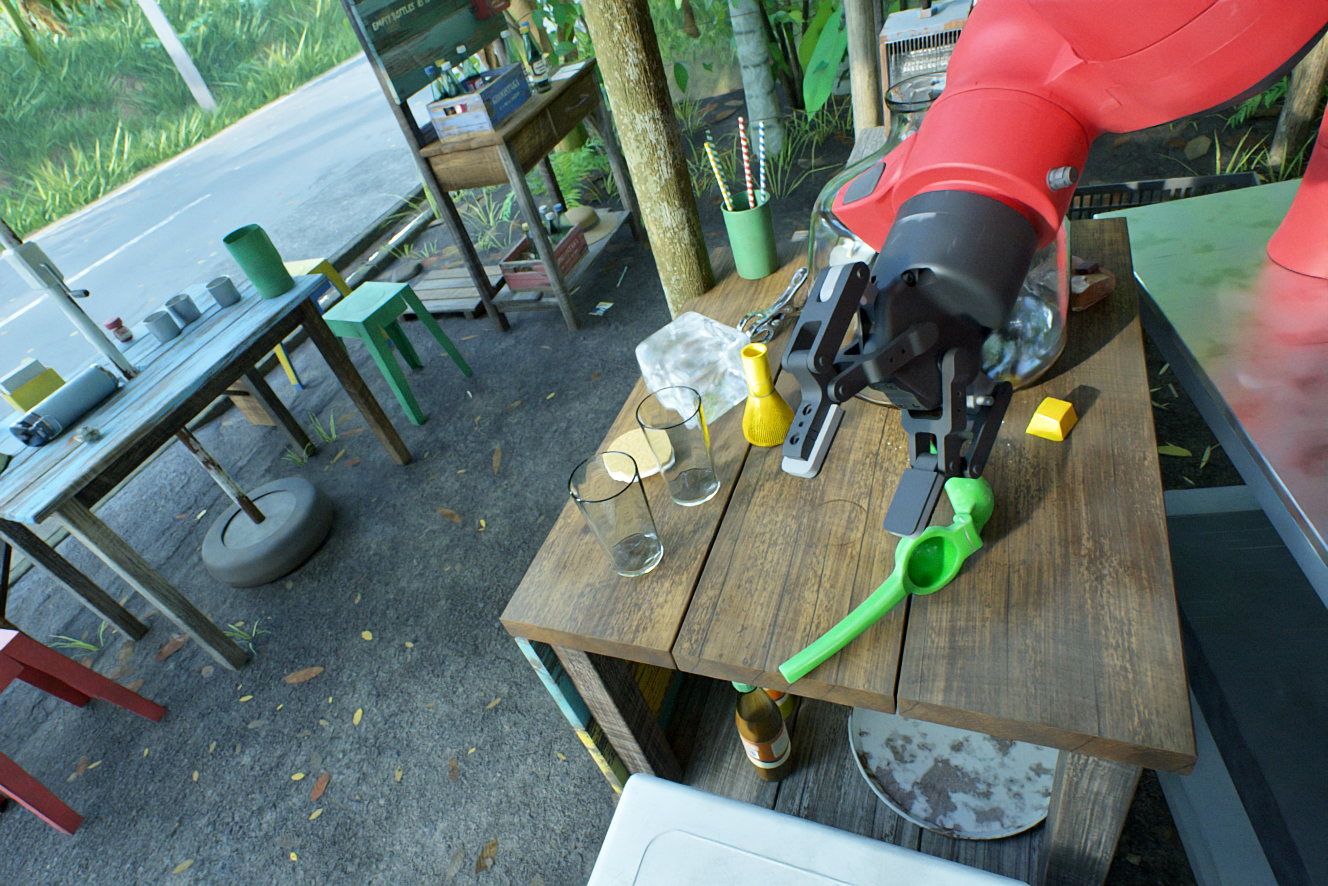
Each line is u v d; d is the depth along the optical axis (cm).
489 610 198.1
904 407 39.7
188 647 221.5
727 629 65.1
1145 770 127.2
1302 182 86.7
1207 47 30.9
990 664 56.1
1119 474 65.6
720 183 100.6
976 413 41.4
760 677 62.0
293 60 1036.1
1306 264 87.4
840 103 372.9
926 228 37.0
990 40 38.5
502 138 248.1
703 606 67.7
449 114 257.2
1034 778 88.9
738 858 69.9
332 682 194.8
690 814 74.2
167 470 302.7
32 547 204.0
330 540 240.4
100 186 844.3
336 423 297.5
